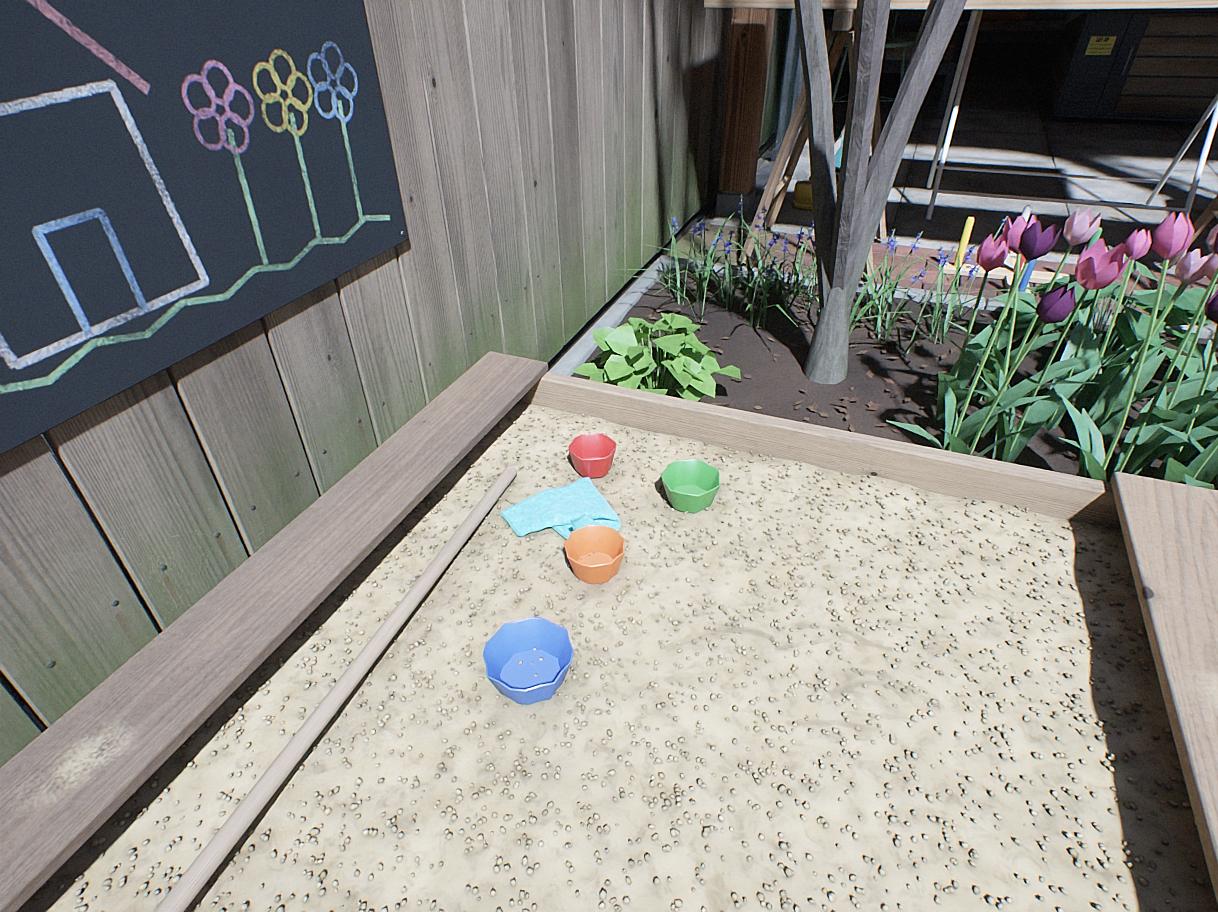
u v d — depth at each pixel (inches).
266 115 34.55
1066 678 34.94
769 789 30.36
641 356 61.46
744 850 28.46
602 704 33.51
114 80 28.11
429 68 45.31
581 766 31.18
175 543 35.49
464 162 50.76
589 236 73.25
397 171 44.46
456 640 37.03
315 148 37.65
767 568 40.75
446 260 51.14
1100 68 148.91
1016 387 53.74
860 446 46.52
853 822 29.18
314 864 28.34
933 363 71.07
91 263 28.66
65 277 27.91
